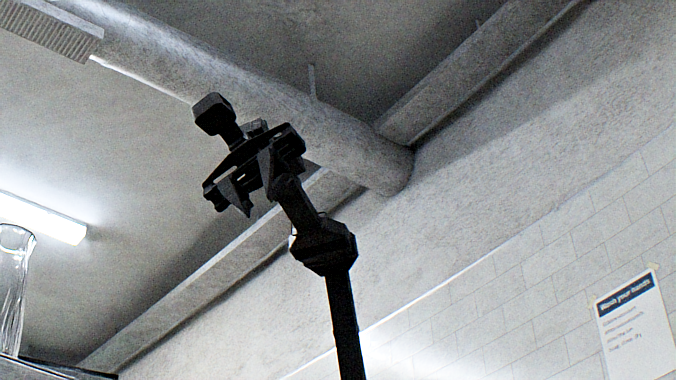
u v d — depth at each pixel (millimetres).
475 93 2782
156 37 2715
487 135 2639
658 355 1674
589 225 2060
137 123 3397
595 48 2277
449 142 2825
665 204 1827
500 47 2573
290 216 1283
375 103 3103
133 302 4471
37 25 2636
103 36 2677
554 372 1973
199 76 2753
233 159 1088
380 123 2948
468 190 2630
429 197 2816
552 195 2250
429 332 2526
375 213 3091
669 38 1994
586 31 2339
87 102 3350
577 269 2043
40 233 4101
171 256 4082
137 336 4386
